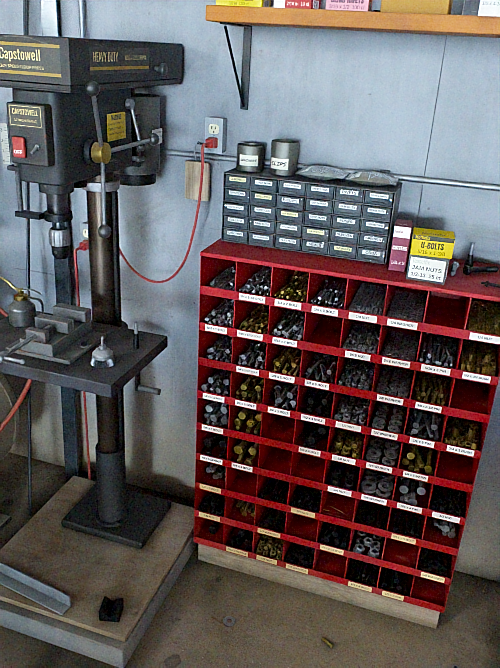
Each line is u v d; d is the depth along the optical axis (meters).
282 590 2.240
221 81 1.977
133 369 1.723
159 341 1.866
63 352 1.740
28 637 2.012
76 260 2.227
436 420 1.915
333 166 1.963
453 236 1.685
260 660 1.981
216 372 2.201
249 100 1.971
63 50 1.420
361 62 1.832
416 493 2.014
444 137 1.835
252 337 1.919
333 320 2.084
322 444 2.059
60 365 1.699
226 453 2.190
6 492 2.639
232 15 1.668
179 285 2.286
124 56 1.637
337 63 1.853
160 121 2.086
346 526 2.062
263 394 1.985
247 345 2.108
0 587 2.067
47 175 1.586
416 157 1.878
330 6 1.618
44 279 2.464
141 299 2.358
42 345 1.706
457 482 1.879
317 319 2.029
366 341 1.890
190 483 2.604
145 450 2.616
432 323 1.795
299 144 1.972
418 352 1.776
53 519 2.369
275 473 2.074
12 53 1.461
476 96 1.771
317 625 2.112
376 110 1.866
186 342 2.364
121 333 1.903
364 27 1.581
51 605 2.005
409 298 1.931
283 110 1.950
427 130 1.842
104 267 1.938
